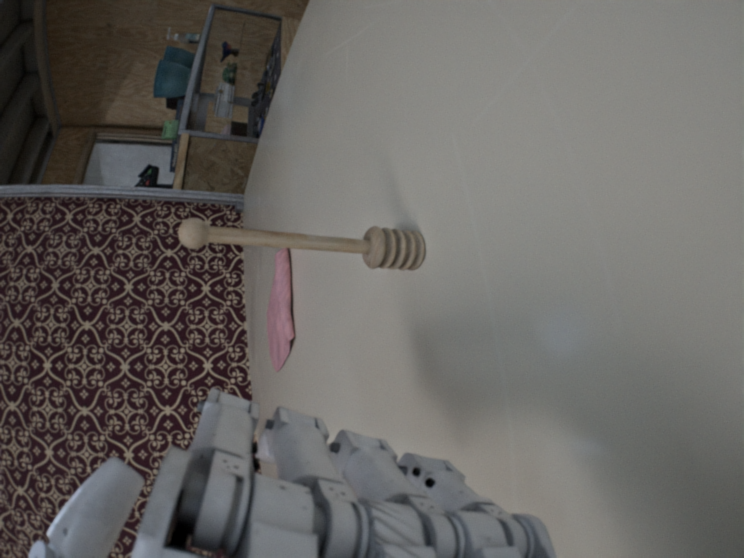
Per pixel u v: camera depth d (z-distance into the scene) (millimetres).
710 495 51
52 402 447
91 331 529
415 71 178
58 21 1607
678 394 68
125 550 402
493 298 131
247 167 1032
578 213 99
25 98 1762
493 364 129
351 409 240
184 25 2167
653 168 75
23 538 299
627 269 84
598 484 85
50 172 2461
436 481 85
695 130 62
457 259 150
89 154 2743
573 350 99
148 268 624
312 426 96
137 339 566
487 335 133
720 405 56
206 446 56
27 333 463
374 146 219
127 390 524
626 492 76
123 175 3421
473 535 55
